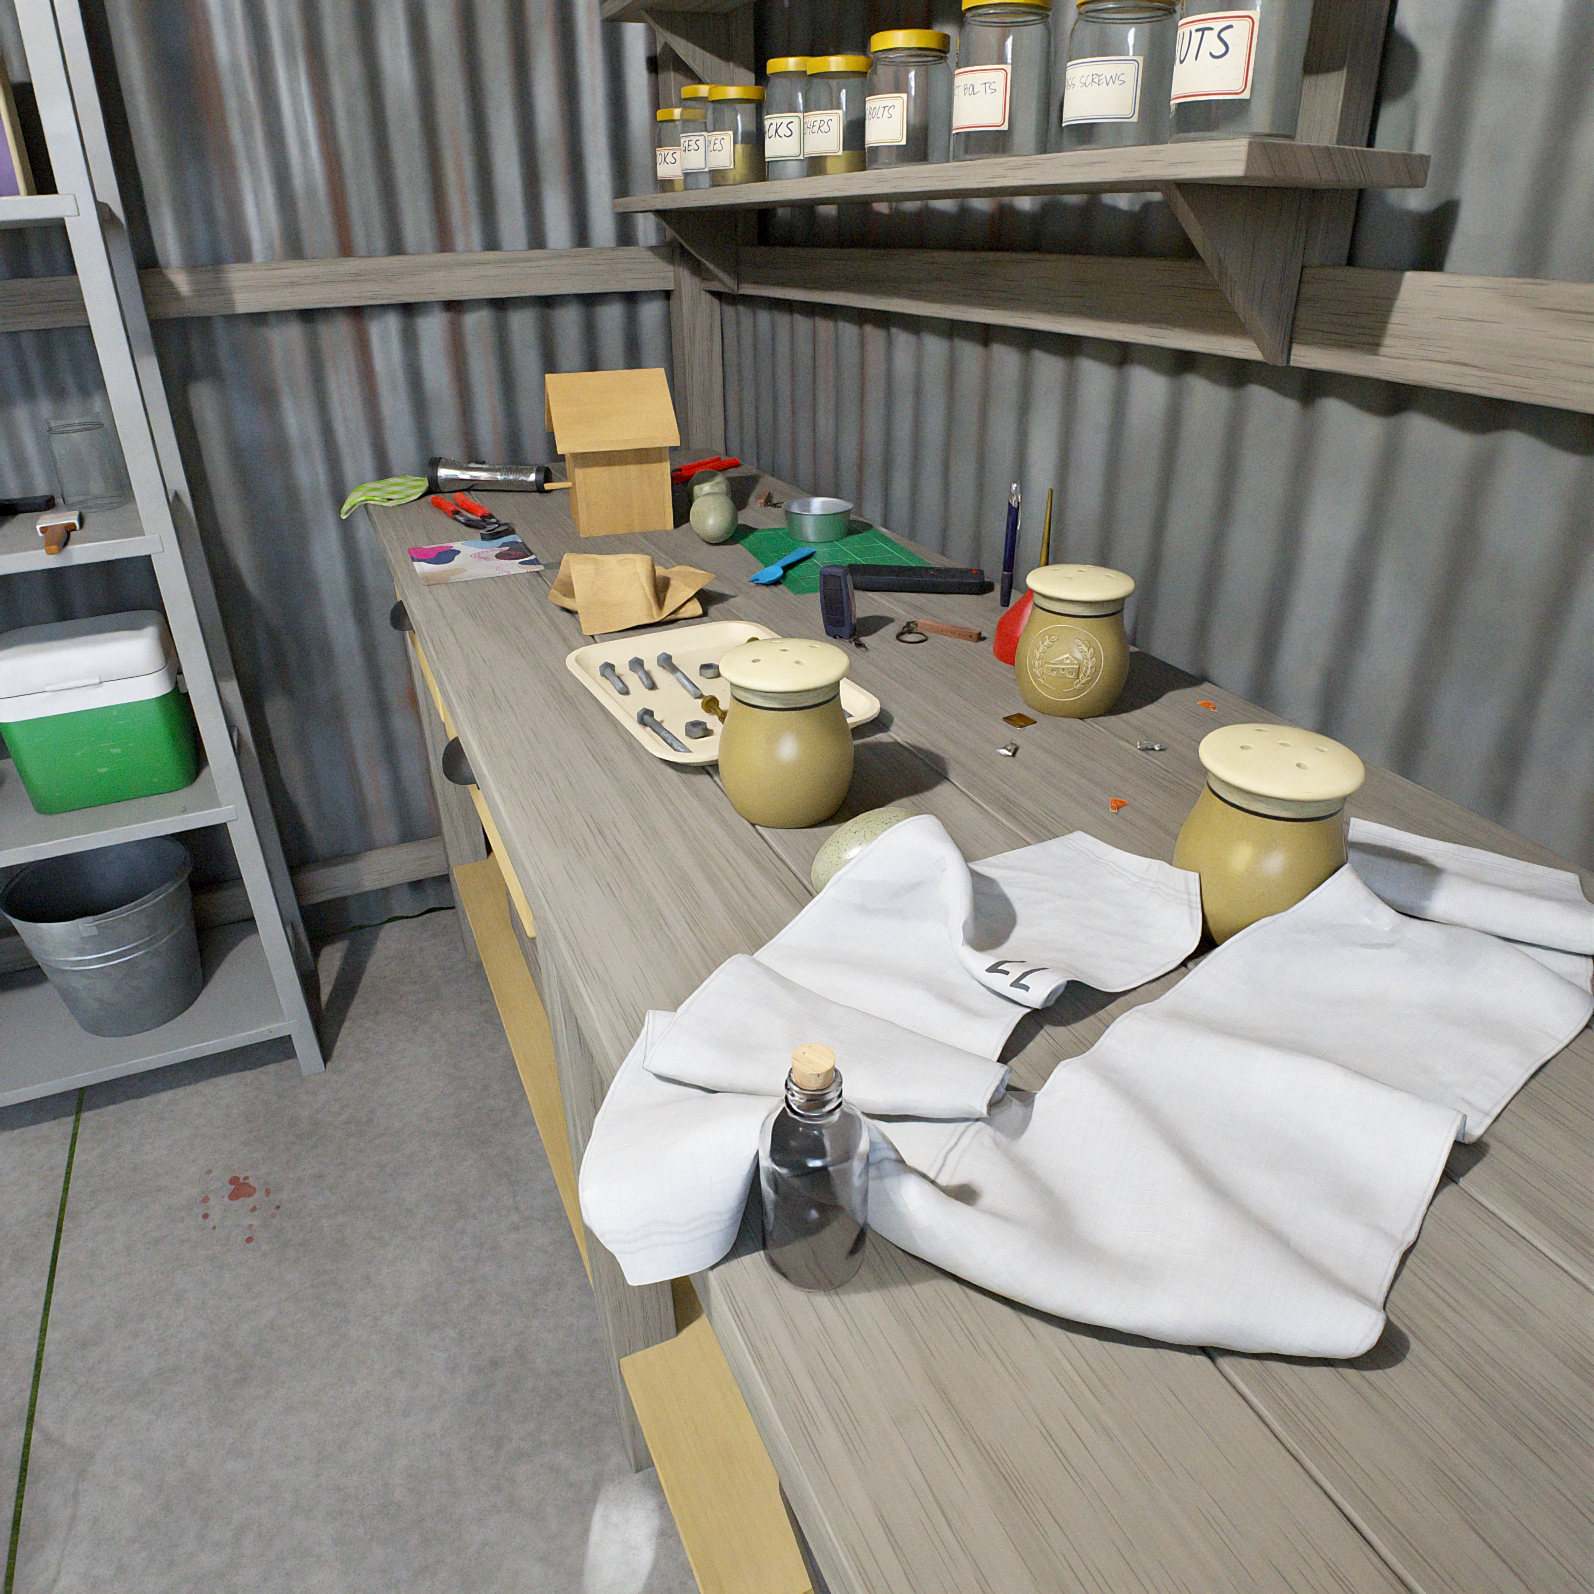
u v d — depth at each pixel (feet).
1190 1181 1.365
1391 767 2.737
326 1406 4.152
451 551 4.293
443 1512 3.793
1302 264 2.450
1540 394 2.035
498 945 5.712
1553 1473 1.069
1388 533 2.552
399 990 6.512
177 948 5.563
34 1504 3.761
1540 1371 1.173
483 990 6.510
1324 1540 1.025
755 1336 1.248
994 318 3.593
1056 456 3.713
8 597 5.379
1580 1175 1.425
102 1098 5.675
